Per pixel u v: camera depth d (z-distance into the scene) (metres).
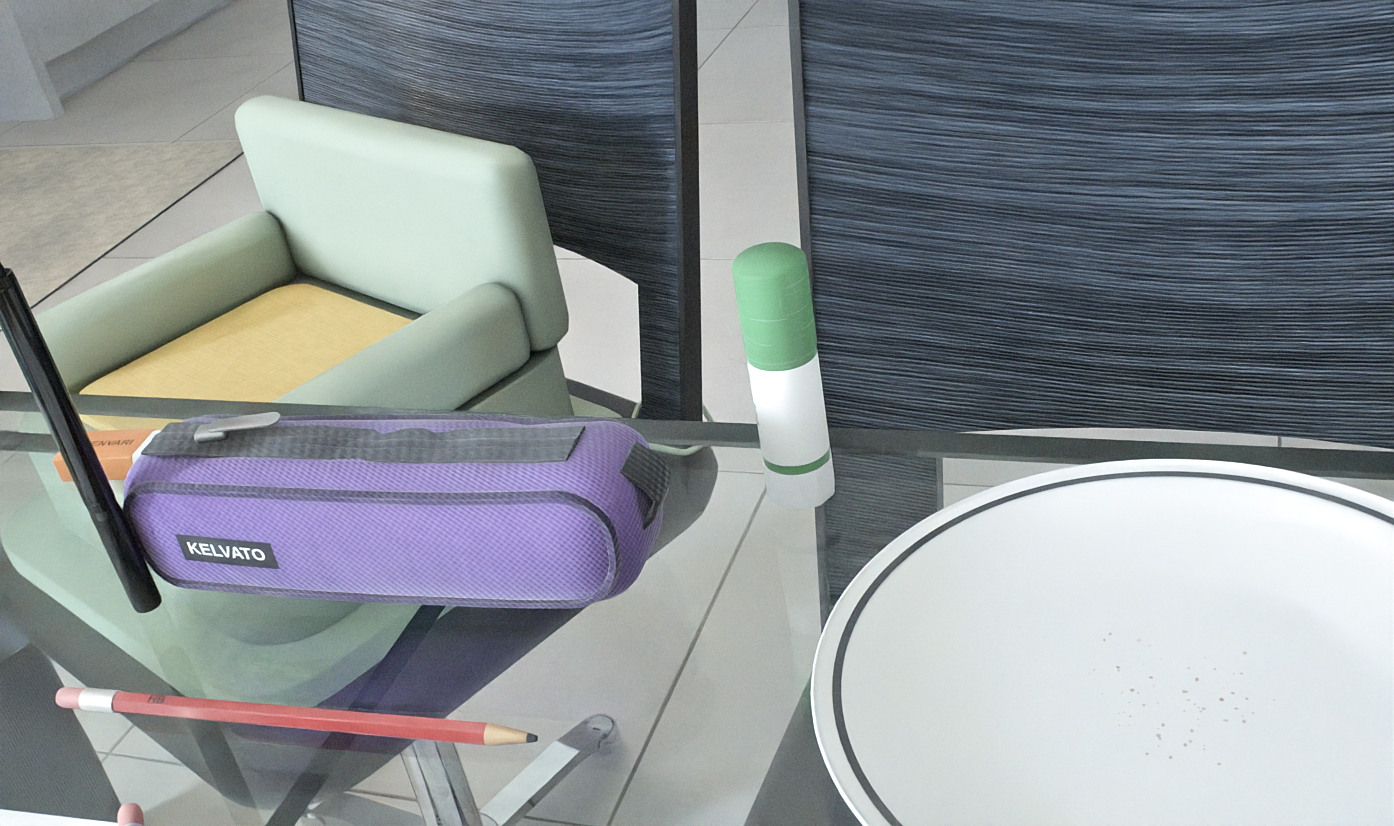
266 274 1.172
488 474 0.480
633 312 2.319
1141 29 0.740
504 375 0.998
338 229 1.115
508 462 0.481
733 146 2.845
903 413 0.844
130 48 4.119
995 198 0.790
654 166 1.010
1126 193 0.773
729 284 2.348
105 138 3.544
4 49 3.670
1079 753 0.398
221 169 3.208
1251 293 0.770
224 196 3.068
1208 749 0.392
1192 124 0.749
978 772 0.396
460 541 0.480
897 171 0.792
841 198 0.800
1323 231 0.744
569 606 0.488
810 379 0.498
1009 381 0.827
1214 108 0.743
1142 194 0.770
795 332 0.485
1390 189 0.722
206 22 4.353
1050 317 0.808
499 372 0.991
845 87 0.778
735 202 2.617
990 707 0.418
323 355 1.058
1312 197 0.740
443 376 0.955
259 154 1.141
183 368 1.077
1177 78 0.744
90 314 1.075
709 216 2.584
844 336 0.829
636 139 1.025
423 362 0.940
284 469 0.502
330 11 1.220
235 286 1.154
